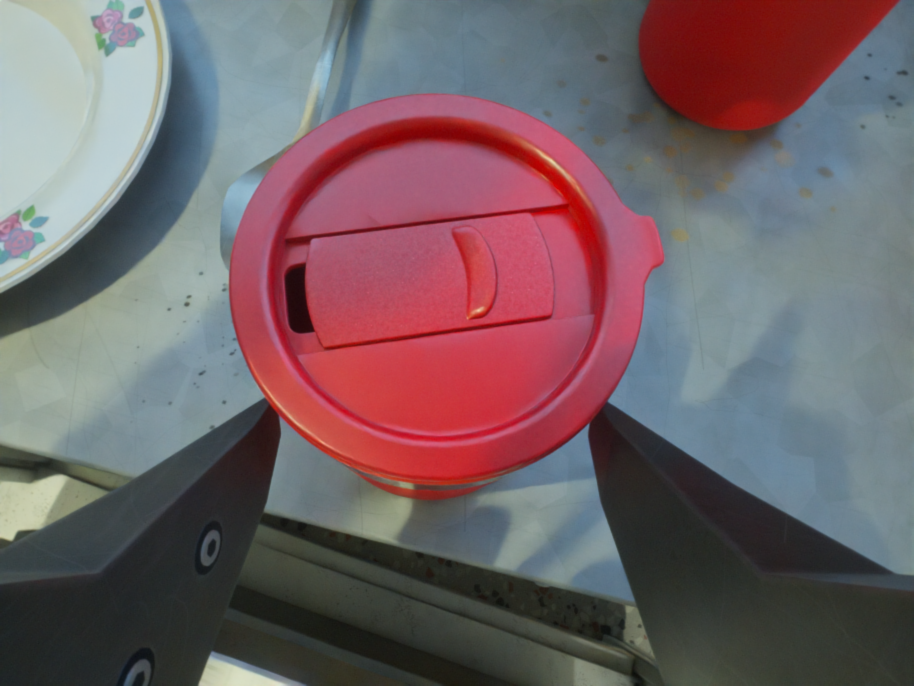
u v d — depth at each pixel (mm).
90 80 217
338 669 224
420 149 112
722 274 219
